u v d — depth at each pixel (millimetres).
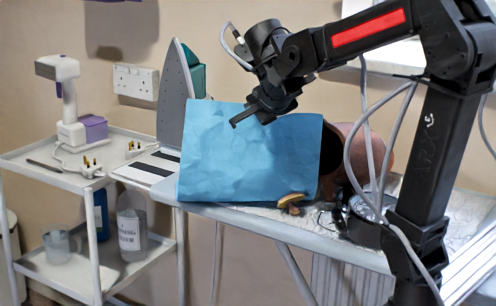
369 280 1404
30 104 2018
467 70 642
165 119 1389
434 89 690
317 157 1116
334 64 839
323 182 1114
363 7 1434
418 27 689
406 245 756
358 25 756
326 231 1068
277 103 958
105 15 1707
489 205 1174
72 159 1601
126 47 1703
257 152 1113
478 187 1290
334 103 1411
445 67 653
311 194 1134
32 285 2344
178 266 1810
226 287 1796
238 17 1475
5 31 1968
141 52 1679
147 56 1672
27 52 1941
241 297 1776
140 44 1672
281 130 1116
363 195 774
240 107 1095
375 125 1373
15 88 2034
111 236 1856
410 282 765
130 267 1699
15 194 2237
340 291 1460
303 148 1116
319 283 1479
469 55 628
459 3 710
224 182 1114
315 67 827
